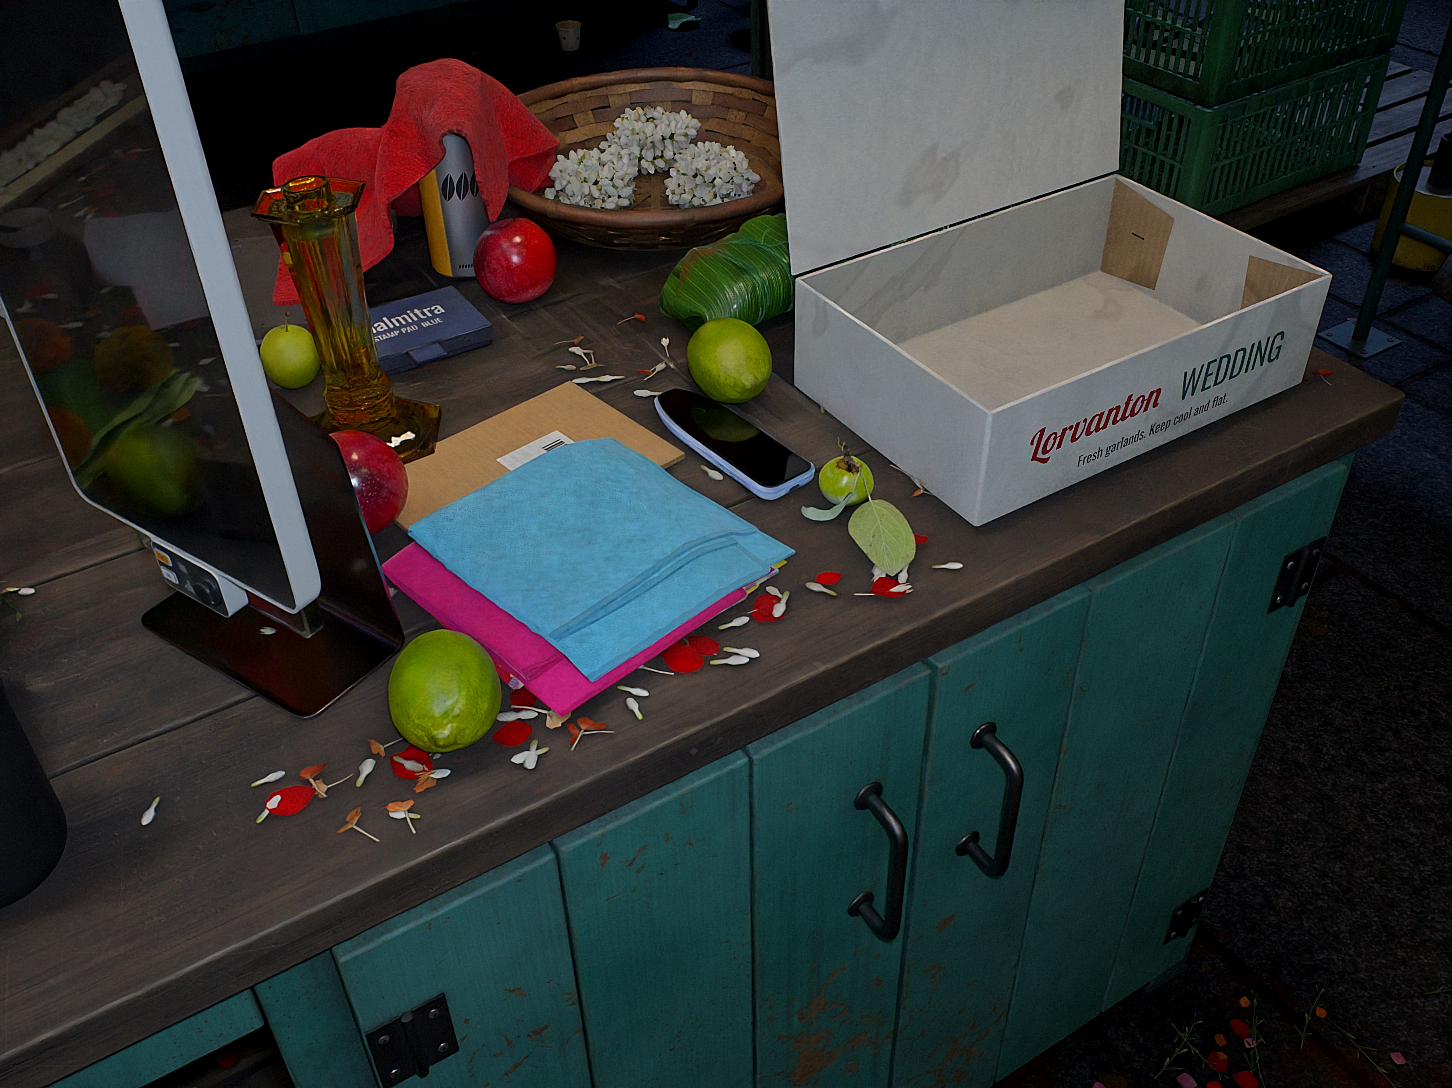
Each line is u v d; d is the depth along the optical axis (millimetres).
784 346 1007
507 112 1060
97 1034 592
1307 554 979
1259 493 901
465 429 931
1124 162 2730
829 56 858
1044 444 823
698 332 931
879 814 823
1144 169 2536
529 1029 775
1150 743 1021
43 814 623
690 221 1064
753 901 837
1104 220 1049
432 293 1046
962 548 818
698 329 936
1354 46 2499
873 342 856
